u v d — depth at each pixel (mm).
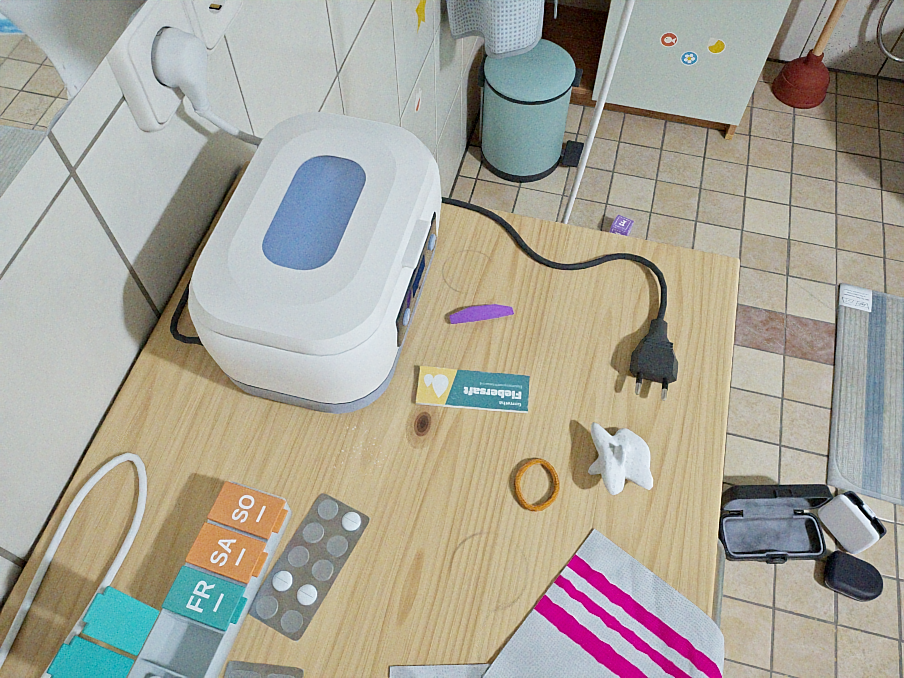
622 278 623
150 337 595
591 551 507
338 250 499
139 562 505
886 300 1642
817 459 1459
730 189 1812
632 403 565
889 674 1263
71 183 475
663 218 1766
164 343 592
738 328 1611
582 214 1773
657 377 566
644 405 564
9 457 474
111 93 494
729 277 624
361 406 548
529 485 532
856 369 1555
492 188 1814
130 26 480
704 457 543
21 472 488
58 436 518
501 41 1239
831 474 1438
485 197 1799
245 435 552
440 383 569
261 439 550
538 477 535
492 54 1263
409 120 1270
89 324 525
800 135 1904
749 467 1451
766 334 1604
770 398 1526
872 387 1533
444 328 599
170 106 540
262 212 516
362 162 539
